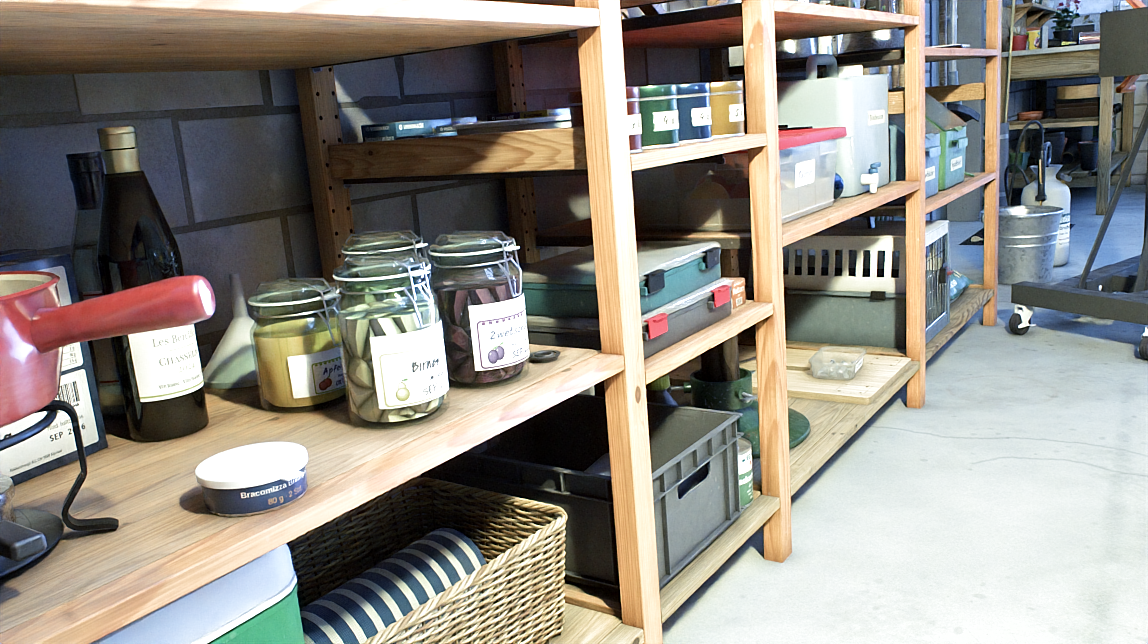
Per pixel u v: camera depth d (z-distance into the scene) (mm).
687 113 1271
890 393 2024
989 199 2842
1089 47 4748
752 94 1408
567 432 1616
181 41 818
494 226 1719
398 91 1502
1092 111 4910
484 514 1247
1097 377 2354
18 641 567
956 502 1728
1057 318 2944
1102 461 1851
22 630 580
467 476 1374
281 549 815
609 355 1109
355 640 1039
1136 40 2499
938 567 1503
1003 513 1669
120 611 608
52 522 714
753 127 1419
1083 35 4864
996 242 2874
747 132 1426
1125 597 1371
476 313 990
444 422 914
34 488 826
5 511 674
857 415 1884
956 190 2440
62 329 628
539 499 1306
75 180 974
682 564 1297
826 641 1328
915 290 2183
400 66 1502
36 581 645
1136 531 1562
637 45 1963
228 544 679
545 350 1127
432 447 847
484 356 1001
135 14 626
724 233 1558
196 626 734
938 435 2061
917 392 2234
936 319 2440
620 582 1188
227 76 1245
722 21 1519
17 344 615
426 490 1308
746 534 1431
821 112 1888
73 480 838
